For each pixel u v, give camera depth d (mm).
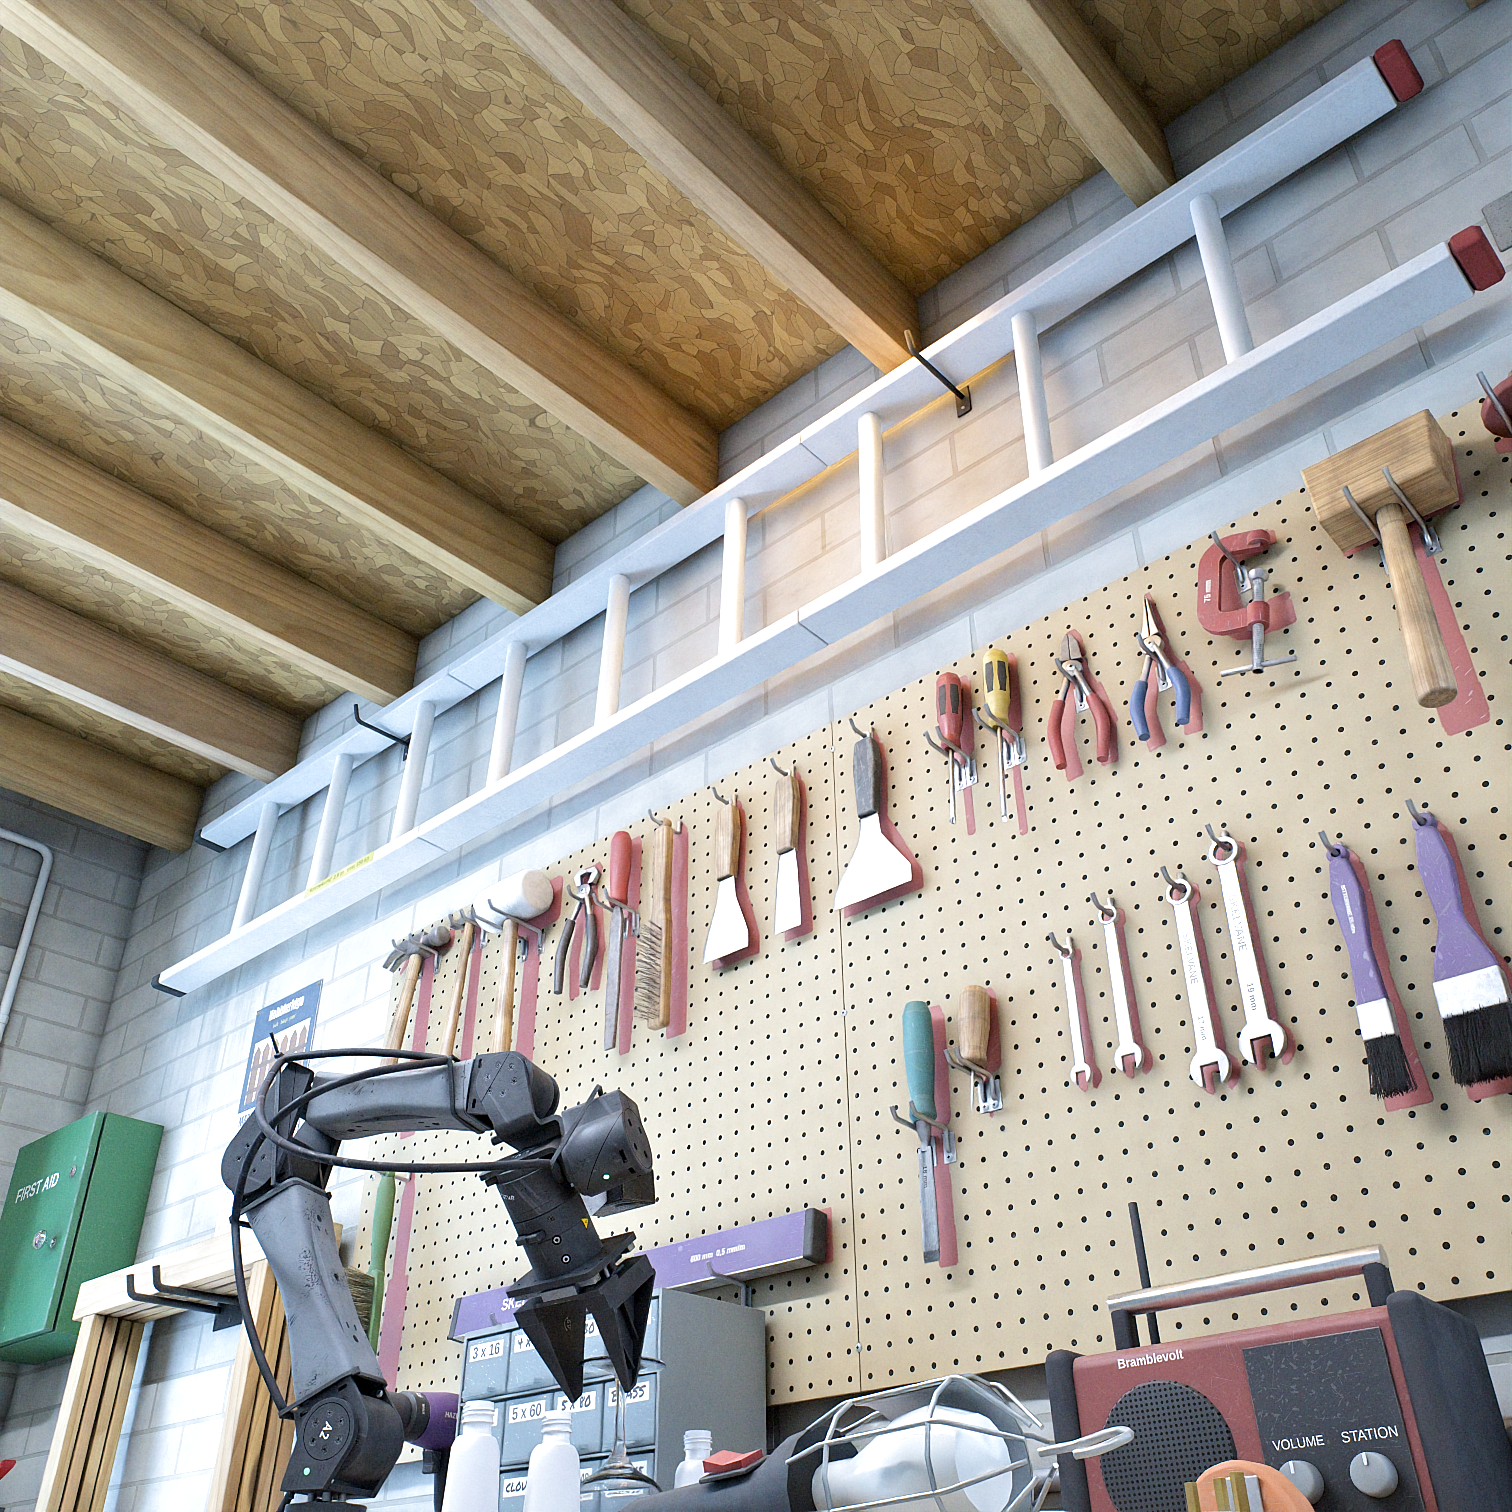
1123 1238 1269
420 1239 1973
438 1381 1828
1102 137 1717
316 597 2624
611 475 2404
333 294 2087
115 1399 2328
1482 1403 968
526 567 2469
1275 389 1497
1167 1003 1331
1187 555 1527
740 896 1800
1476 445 1342
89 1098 2989
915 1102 1437
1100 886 1435
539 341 2048
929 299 2075
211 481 2409
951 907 1557
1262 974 1278
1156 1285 1231
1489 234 1456
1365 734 1302
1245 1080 1250
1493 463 1323
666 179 1932
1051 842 1499
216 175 1752
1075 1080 1347
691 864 1893
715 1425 1391
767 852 1799
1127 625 1545
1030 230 1977
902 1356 1375
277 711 2963
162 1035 2867
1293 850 1306
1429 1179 1115
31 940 3041
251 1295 2038
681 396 2258
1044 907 1472
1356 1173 1154
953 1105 1451
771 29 1758
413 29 1754
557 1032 1947
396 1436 1193
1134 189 1778
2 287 1890
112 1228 2559
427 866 2414
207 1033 2732
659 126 1701
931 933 1562
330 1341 1205
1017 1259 1332
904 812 1663
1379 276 1531
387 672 2685
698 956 1810
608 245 2020
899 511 1929
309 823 2792
